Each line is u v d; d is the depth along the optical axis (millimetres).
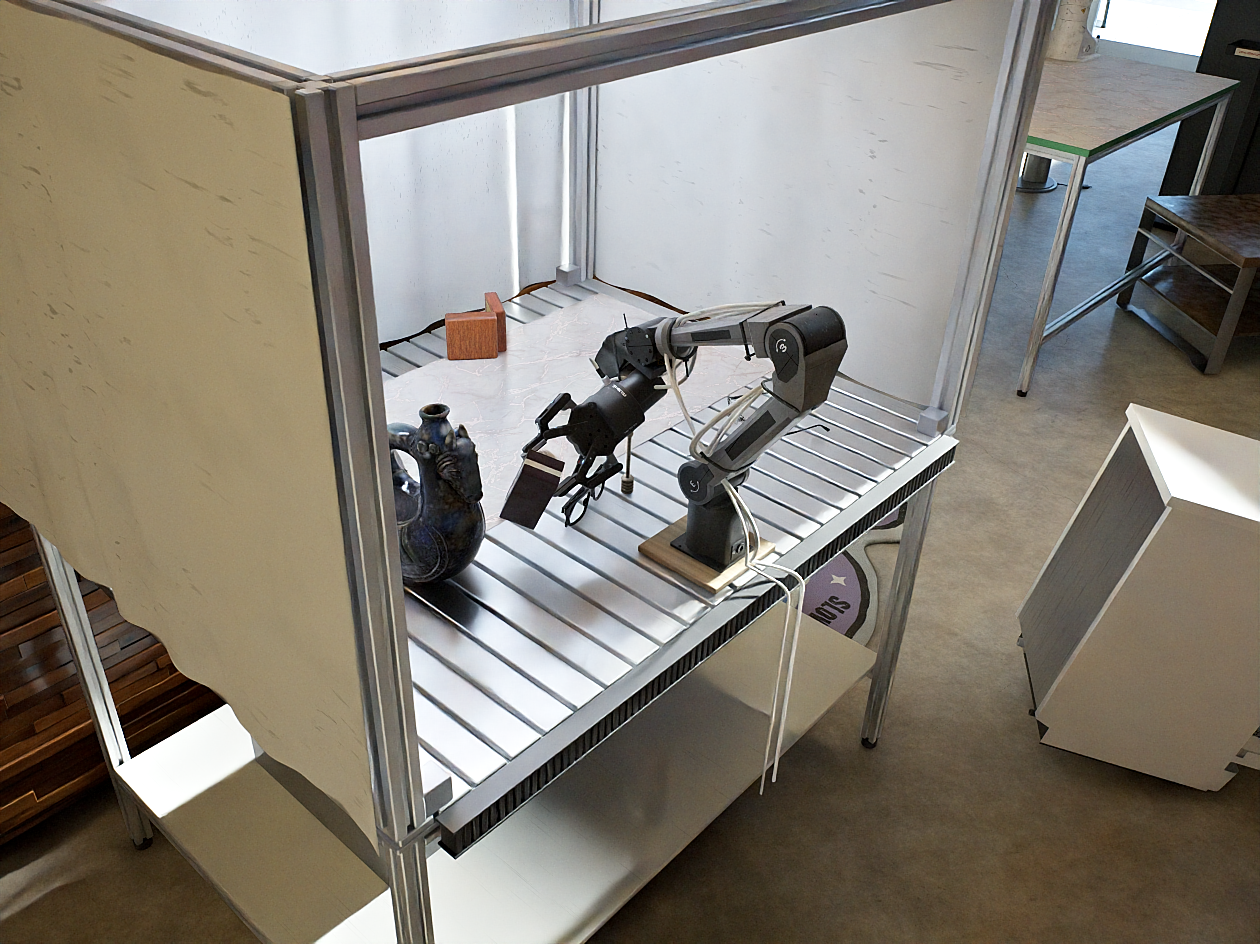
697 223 2190
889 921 2013
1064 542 2376
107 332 1094
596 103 2244
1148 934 2010
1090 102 3717
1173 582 2030
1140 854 2159
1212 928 2026
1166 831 2208
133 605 1408
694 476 1503
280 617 1093
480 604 1501
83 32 900
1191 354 3973
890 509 1787
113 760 1947
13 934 1929
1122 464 2204
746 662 2244
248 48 1682
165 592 1282
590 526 1648
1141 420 2159
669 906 2023
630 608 1494
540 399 1963
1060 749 2288
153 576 1288
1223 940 2005
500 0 2007
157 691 2111
